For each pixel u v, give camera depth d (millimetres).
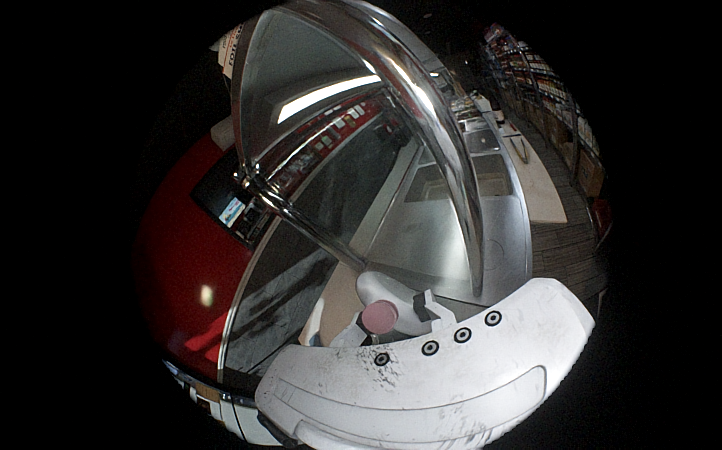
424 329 93
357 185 2331
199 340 365
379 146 3053
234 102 67
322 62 126
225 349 562
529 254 211
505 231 294
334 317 518
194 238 624
